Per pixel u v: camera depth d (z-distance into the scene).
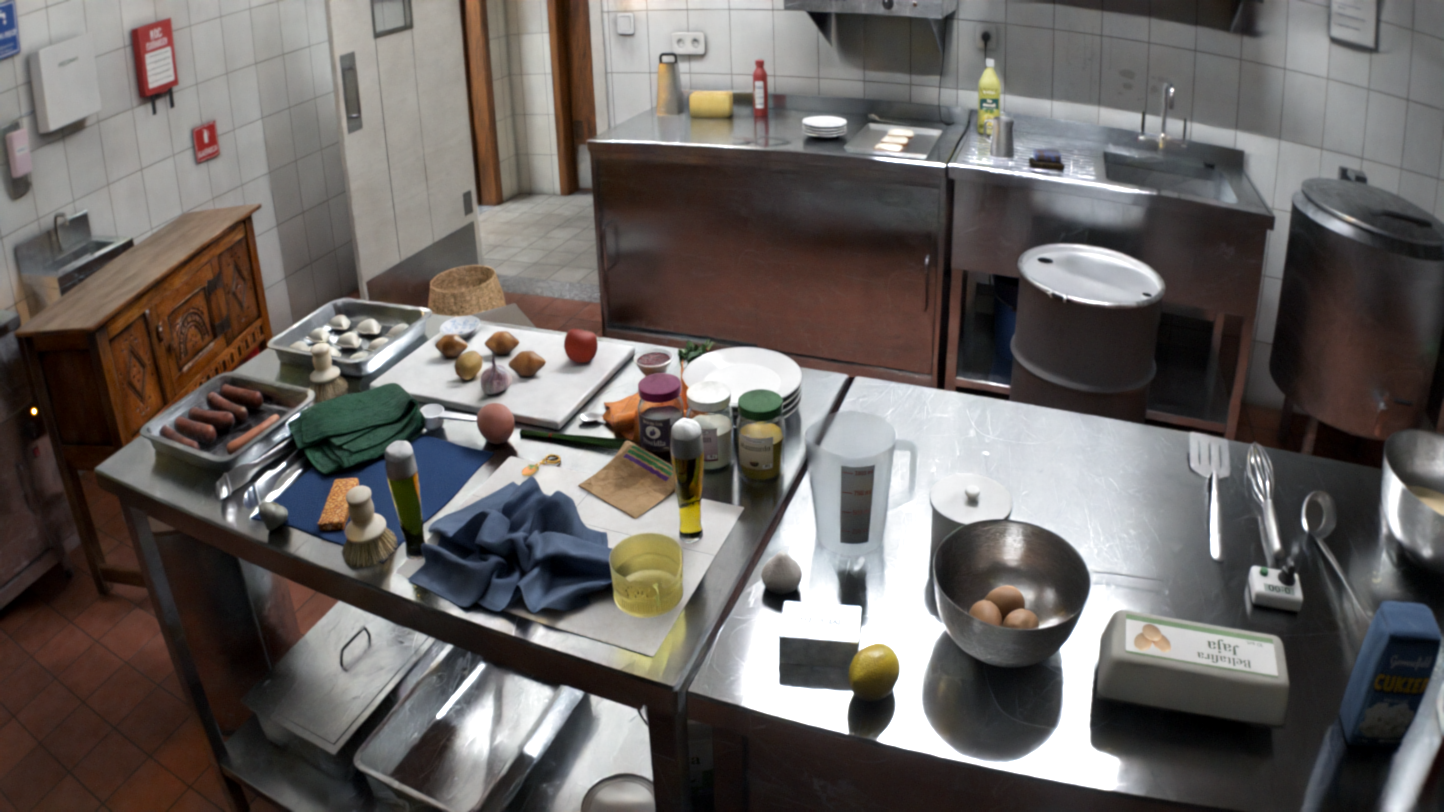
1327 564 1.099
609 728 1.965
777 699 1.026
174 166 3.734
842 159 3.108
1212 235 2.643
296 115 4.423
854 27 3.578
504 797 1.763
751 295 3.506
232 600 2.082
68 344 2.341
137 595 2.729
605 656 1.104
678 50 3.914
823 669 1.062
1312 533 1.163
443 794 1.809
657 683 1.063
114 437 2.446
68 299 2.505
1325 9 2.670
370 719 1.883
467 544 1.281
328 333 1.996
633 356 1.813
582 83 6.062
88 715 2.235
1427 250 2.212
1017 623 1.029
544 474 1.462
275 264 4.451
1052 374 2.489
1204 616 1.056
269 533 1.353
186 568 1.992
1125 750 0.896
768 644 1.106
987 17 3.329
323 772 1.853
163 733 2.201
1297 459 1.338
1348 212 2.387
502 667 2.139
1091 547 1.207
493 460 1.509
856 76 3.655
